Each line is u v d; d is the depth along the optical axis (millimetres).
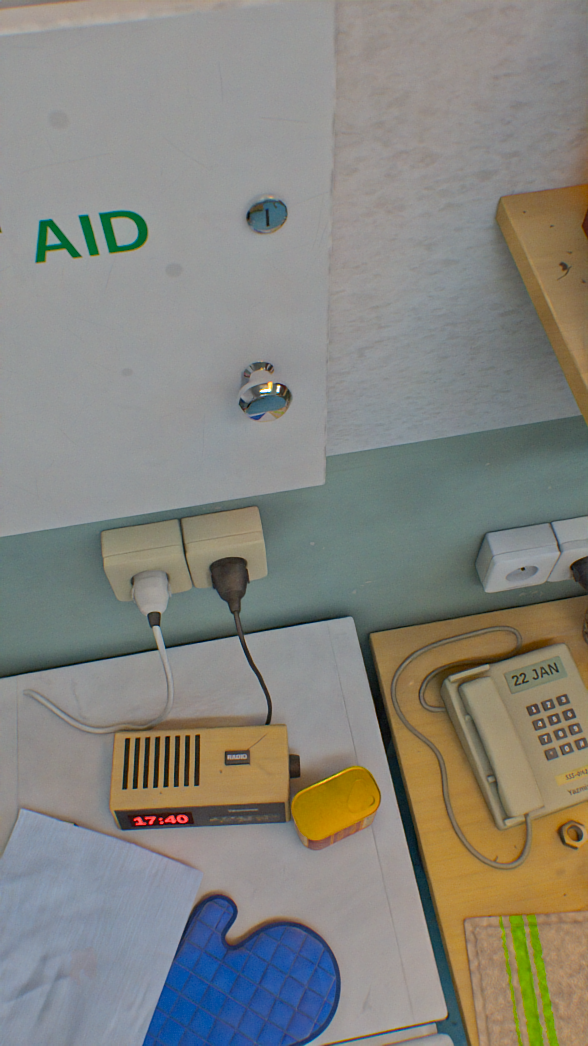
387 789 1045
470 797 1127
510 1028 991
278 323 492
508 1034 988
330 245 451
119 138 377
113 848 988
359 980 941
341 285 656
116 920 949
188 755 1001
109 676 1123
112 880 970
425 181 588
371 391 774
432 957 953
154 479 601
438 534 1037
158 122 374
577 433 900
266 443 589
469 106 546
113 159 385
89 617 1053
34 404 513
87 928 959
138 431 552
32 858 984
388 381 766
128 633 1113
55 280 437
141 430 552
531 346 762
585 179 614
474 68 525
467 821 1112
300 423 577
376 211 602
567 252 578
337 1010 927
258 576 942
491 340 745
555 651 1168
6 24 332
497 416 846
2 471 562
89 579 972
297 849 1011
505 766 1074
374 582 1119
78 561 934
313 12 347
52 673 1126
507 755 1077
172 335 485
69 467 571
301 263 457
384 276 656
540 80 540
